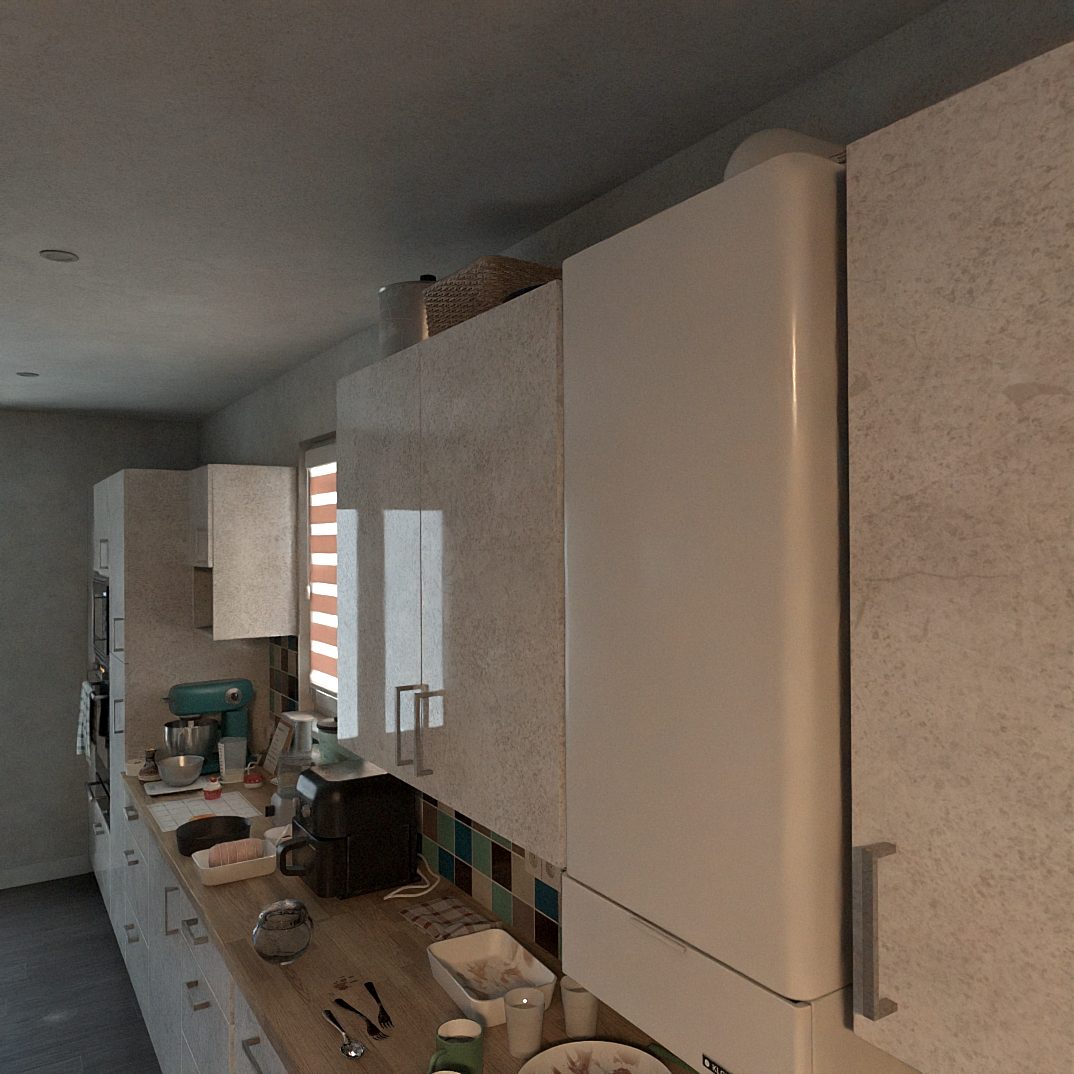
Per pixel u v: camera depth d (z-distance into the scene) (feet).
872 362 2.821
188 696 11.543
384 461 6.243
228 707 11.877
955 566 2.582
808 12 3.897
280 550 11.614
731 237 3.214
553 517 4.398
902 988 2.734
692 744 3.398
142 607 11.907
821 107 4.396
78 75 4.384
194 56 4.219
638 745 3.678
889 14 3.915
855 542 2.877
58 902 14.631
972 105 2.534
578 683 4.047
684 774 3.437
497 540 4.877
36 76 4.391
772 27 4.009
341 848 7.397
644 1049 5.266
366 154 5.298
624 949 3.761
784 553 3.015
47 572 15.659
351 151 5.256
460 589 5.256
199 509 11.565
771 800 3.058
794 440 3.002
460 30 4.018
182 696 11.507
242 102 4.663
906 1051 2.723
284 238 6.754
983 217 2.507
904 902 2.727
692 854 3.399
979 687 2.520
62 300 8.437
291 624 11.685
